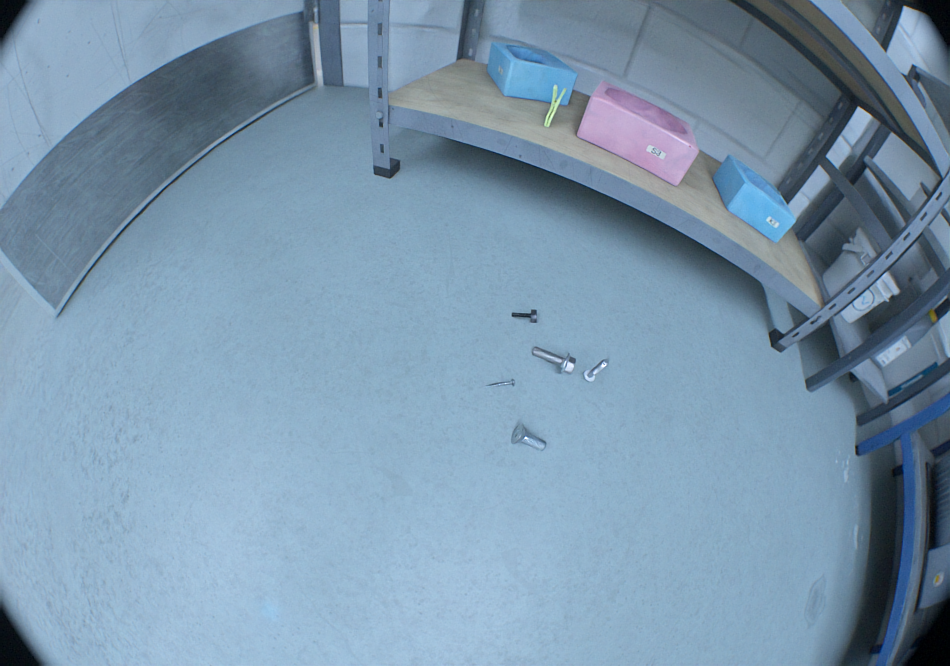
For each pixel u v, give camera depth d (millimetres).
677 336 434
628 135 385
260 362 327
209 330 333
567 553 270
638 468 325
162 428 258
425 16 549
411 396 337
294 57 606
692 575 255
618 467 323
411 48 630
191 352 314
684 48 417
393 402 331
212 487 244
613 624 227
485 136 407
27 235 155
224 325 341
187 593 172
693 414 369
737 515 296
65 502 147
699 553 270
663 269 509
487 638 216
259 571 213
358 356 351
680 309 465
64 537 119
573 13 456
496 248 467
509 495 297
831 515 285
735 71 394
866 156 276
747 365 429
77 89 144
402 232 459
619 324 428
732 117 477
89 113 197
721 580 248
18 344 201
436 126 418
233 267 387
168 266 370
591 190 598
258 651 163
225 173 499
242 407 296
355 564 240
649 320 441
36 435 162
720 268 551
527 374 370
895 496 284
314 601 211
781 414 388
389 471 293
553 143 400
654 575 257
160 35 243
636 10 398
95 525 159
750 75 380
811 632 160
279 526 243
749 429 366
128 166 341
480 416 337
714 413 374
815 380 405
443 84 479
